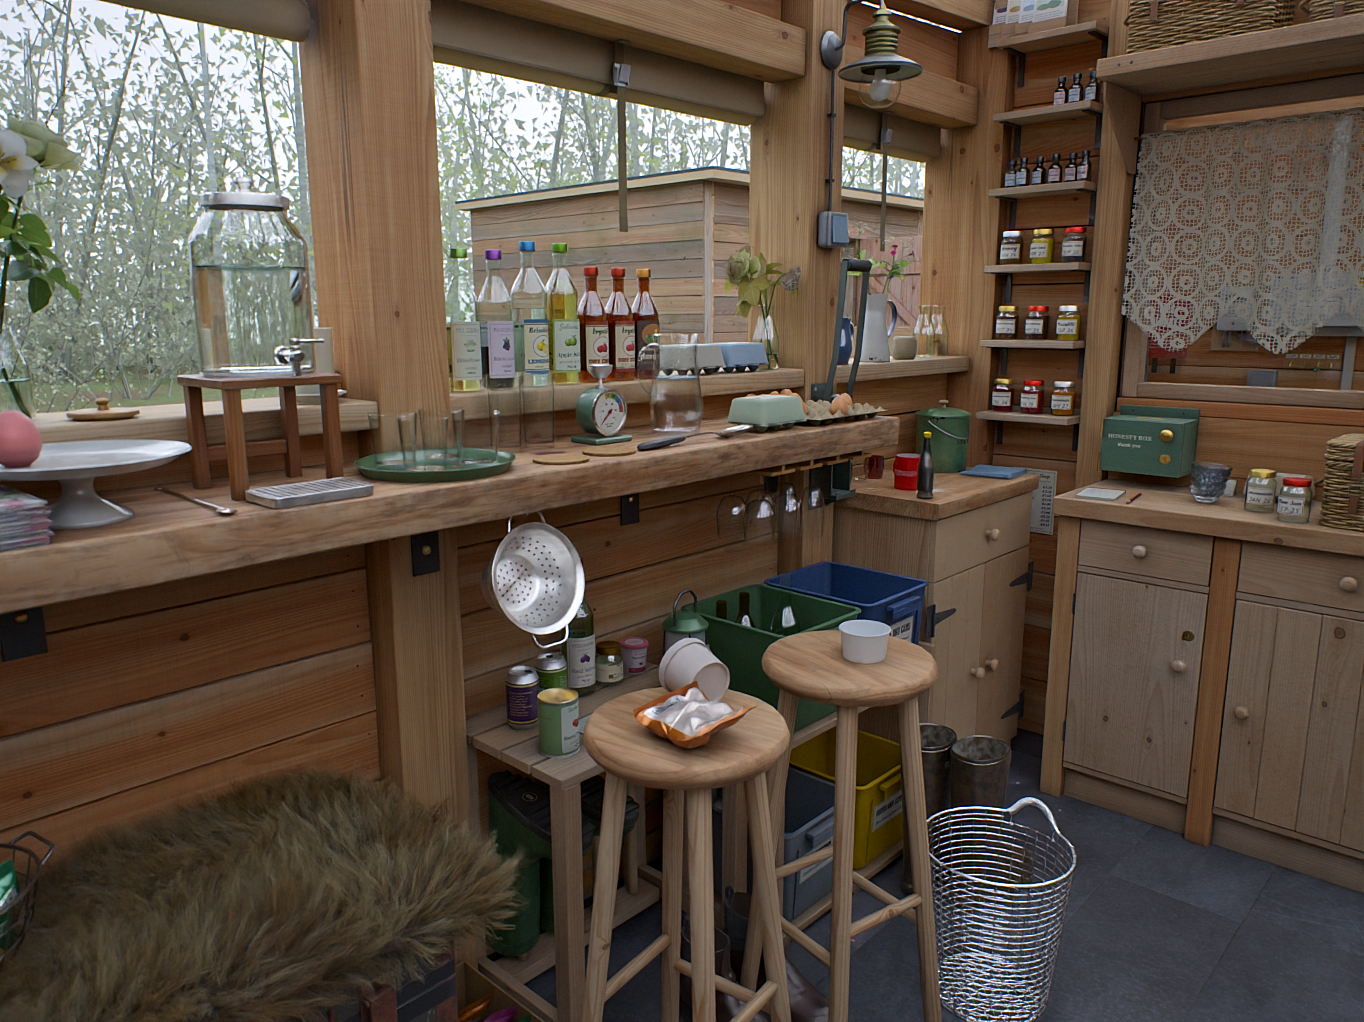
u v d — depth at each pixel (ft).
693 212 22.352
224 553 4.135
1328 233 8.261
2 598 3.560
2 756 4.654
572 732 5.985
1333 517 7.637
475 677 6.674
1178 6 8.140
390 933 4.493
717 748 4.769
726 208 22.724
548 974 6.993
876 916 5.983
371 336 5.514
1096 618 8.977
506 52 6.381
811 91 8.047
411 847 5.066
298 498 4.364
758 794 5.154
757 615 8.140
